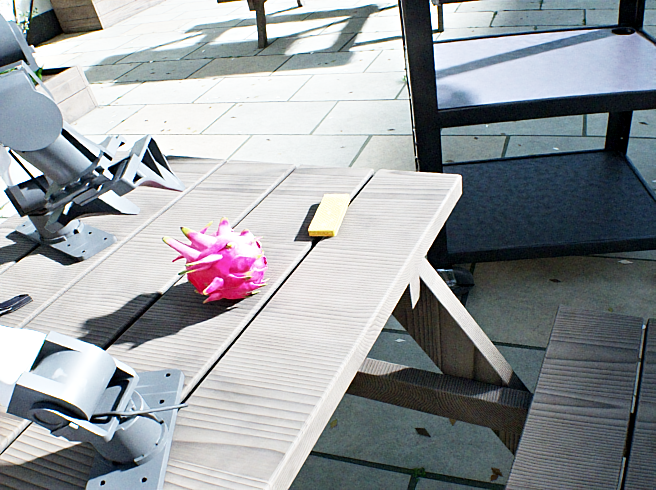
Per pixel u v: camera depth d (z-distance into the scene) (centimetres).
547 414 86.1
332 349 65.6
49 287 84.1
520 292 171.0
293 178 100.8
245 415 59.7
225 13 544.8
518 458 80.9
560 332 99.1
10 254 93.6
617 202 169.7
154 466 54.9
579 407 86.2
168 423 59.0
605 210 167.3
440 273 166.1
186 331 71.7
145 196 103.2
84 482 55.5
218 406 61.2
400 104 300.3
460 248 162.6
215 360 67.7
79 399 48.5
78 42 544.9
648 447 78.6
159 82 392.6
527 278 175.6
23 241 96.4
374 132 276.9
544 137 248.1
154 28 538.6
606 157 191.5
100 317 76.5
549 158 196.3
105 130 332.1
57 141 54.2
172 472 55.2
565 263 178.7
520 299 168.6
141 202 101.6
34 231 97.0
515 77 142.5
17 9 543.0
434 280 88.3
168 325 73.2
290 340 67.7
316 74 358.9
